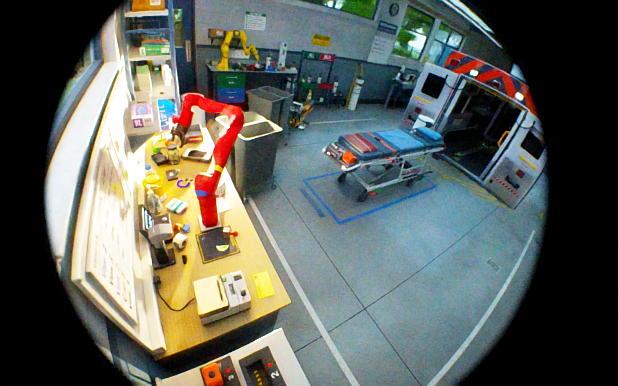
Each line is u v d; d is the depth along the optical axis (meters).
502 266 2.538
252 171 2.403
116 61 1.380
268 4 3.827
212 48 3.871
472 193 3.818
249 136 2.404
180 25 6.324
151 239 0.904
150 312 0.808
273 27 4.149
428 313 1.946
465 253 2.624
